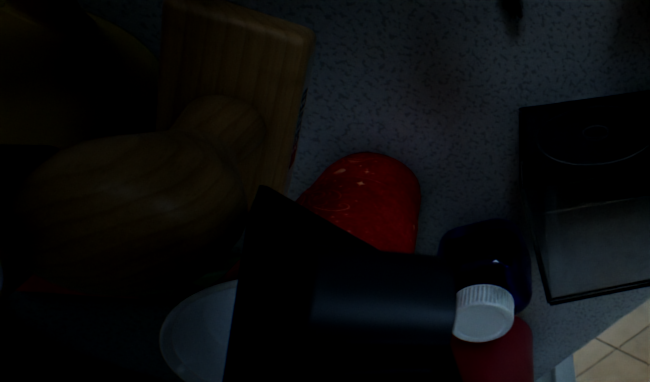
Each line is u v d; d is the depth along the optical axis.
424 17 0.206
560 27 0.221
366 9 0.199
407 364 0.059
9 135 0.125
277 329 0.087
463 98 0.232
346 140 0.232
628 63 0.239
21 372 0.266
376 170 0.224
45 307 0.253
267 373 0.080
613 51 0.233
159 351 0.288
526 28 0.218
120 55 0.170
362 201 0.198
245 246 0.101
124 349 0.282
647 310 1.834
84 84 0.150
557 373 0.737
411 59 0.215
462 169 0.256
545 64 0.230
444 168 0.253
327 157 0.235
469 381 0.278
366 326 0.059
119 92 0.162
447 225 0.277
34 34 0.146
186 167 0.084
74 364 0.273
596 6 0.218
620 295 0.350
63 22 0.151
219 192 0.087
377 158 0.233
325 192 0.198
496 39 0.218
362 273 0.061
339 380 0.052
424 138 0.240
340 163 0.225
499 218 0.282
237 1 0.187
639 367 2.074
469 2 0.206
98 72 0.157
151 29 0.187
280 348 0.084
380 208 0.202
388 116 0.229
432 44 0.213
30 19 0.148
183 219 0.081
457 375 0.061
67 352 0.274
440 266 0.070
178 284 0.086
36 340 0.264
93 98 0.151
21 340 0.260
